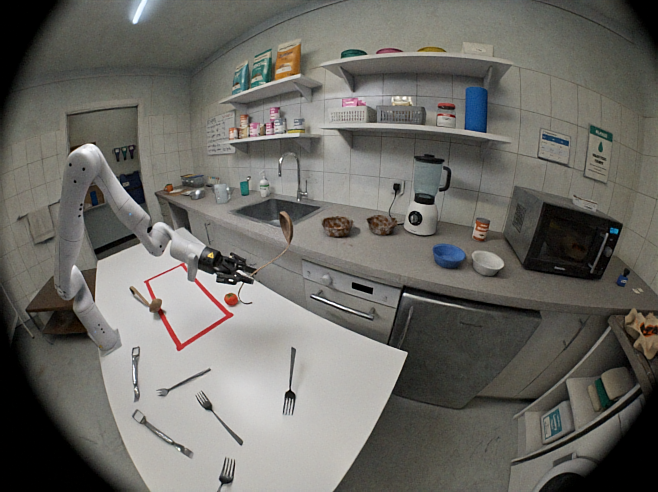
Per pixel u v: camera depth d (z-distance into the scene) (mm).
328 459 230
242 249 1110
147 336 432
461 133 727
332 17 968
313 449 252
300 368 476
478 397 737
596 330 312
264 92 1225
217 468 150
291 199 1460
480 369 566
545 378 461
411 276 624
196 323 563
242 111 1485
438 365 654
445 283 578
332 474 193
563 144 625
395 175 1161
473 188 973
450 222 1089
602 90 362
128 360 311
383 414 759
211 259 475
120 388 211
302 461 219
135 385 246
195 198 1458
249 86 1444
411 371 732
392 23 846
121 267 737
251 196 1546
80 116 1092
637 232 342
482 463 336
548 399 391
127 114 1874
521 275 565
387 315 749
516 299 466
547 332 447
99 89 833
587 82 413
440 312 586
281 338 576
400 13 798
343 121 971
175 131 1912
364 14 884
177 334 492
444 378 662
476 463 350
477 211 995
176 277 785
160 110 1634
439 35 767
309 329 625
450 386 661
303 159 1418
